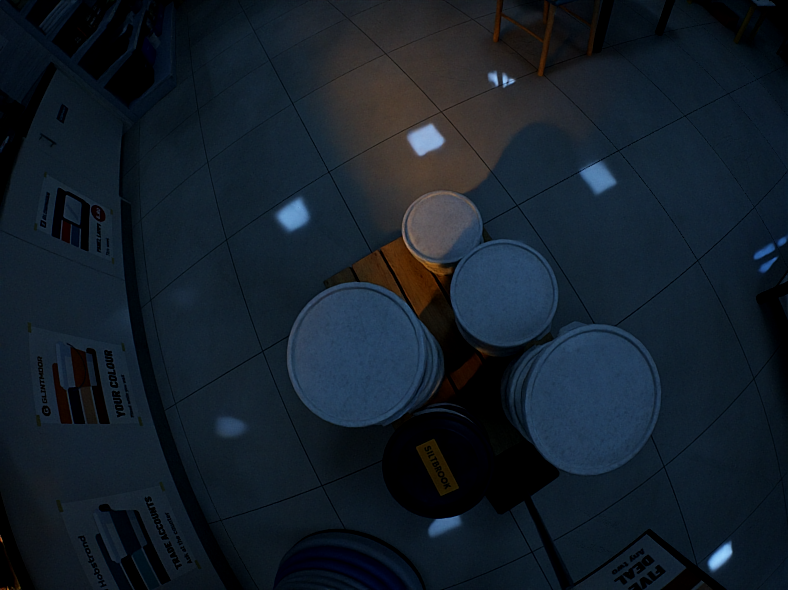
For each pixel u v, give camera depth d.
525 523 1.045
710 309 1.056
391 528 1.136
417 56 1.636
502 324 0.713
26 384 0.744
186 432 1.397
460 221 0.996
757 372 0.932
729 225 1.097
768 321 0.958
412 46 1.666
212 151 1.778
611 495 0.997
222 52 2.101
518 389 0.678
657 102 1.300
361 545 1.037
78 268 1.248
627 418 0.443
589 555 0.950
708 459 0.919
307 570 0.912
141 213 1.816
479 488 0.644
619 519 0.962
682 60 1.323
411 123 1.523
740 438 0.892
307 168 1.579
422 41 1.664
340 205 1.488
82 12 1.464
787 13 0.922
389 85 1.614
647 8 1.463
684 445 0.967
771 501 0.741
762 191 1.071
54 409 0.832
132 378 1.344
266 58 1.920
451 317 1.137
